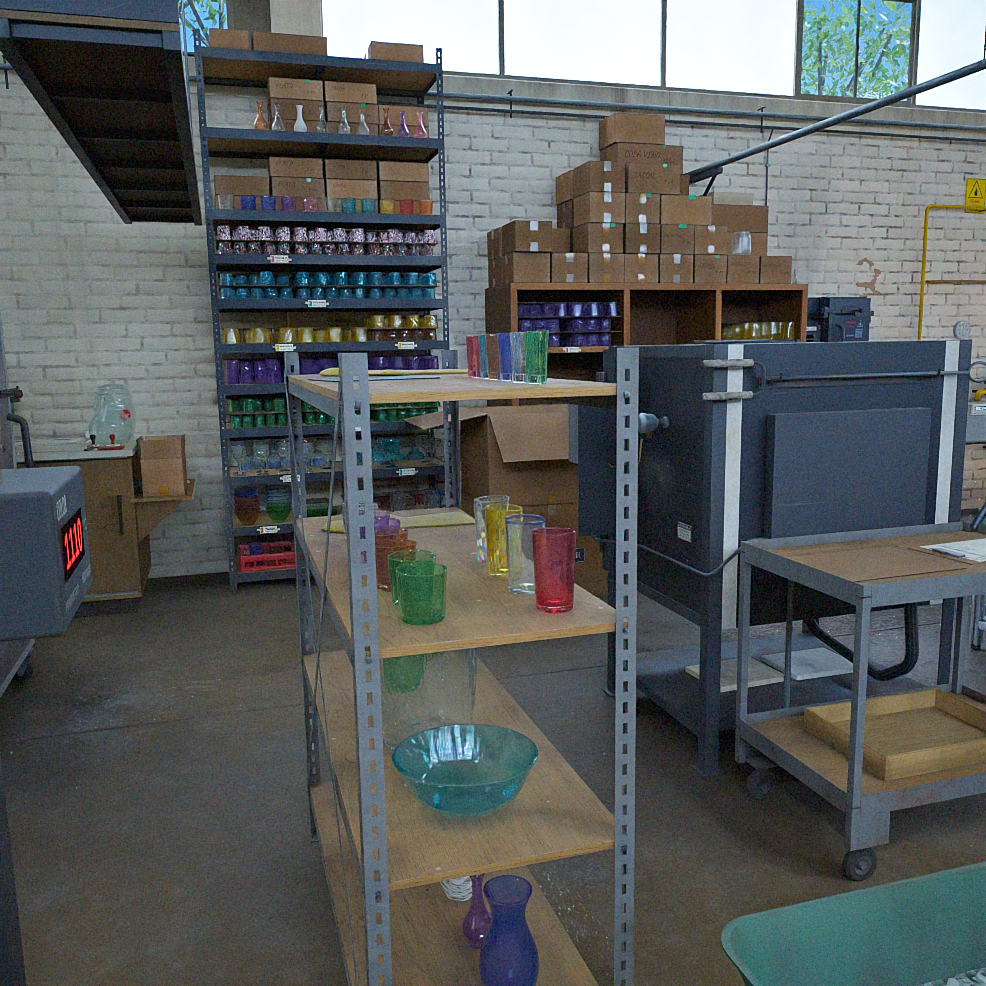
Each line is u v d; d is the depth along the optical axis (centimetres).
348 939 195.0
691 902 231.8
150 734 340.1
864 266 695.5
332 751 195.9
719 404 280.5
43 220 528.8
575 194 581.9
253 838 266.1
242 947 217.4
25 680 396.7
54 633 54.3
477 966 185.8
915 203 700.7
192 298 558.4
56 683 394.7
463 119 590.1
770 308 656.9
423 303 541.7
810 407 290.8
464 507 524.3
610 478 336.0
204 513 579.8
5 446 377.7
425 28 581.2
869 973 133.4
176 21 207.9
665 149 602.6
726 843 258.9
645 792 289.3
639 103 622.9
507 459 459.7
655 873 244.8
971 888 140.7
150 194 420.9
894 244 700.6
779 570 254.1
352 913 204.0
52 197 528.0
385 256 531.0
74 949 217.8
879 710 284.4
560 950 190.2
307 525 241.8
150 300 551.5
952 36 695.5
